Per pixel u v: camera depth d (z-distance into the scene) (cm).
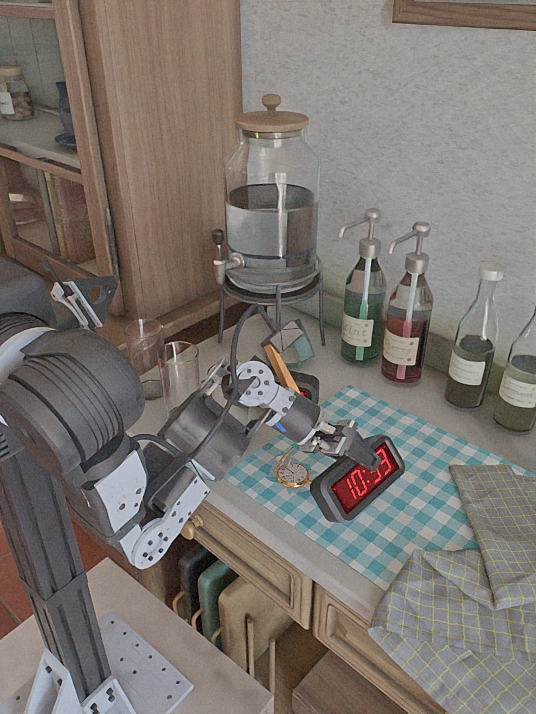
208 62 111.4
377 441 78.1
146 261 117.9
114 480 57.3
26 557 74.8
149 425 98.8
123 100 101.5
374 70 100.4
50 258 134.0
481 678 63.1
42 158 142.0
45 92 168.1
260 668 136.5
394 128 102.1
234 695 100.1
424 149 99.9
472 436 96.2
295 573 80.6
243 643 129.3
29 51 165.2
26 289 57.3
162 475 66.9
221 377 77.3
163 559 156.1
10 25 166.5
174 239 121.2
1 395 48.0
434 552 74.5
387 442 79.0
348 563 75.5
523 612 69.4
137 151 107.2
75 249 145.2
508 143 90.3
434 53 92.4
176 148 113.2
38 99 172.1
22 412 46.9
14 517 69.9
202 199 122.7
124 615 112.6
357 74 102.8
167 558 157.2
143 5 97.8
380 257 115.0
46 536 73.5
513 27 81.8
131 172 107.9
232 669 103.9
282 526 80.7
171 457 68.1
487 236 98.5
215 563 124.6
